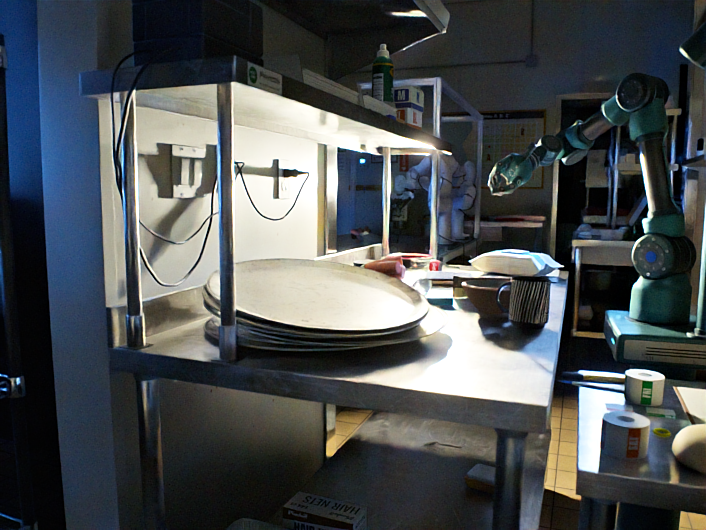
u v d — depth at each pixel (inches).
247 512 63.27
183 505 52.41
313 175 74.54
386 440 84.32
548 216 232.87
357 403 34.50
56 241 42.89
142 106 43.15
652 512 62.23
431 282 63.32
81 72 37.90
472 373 36.04
